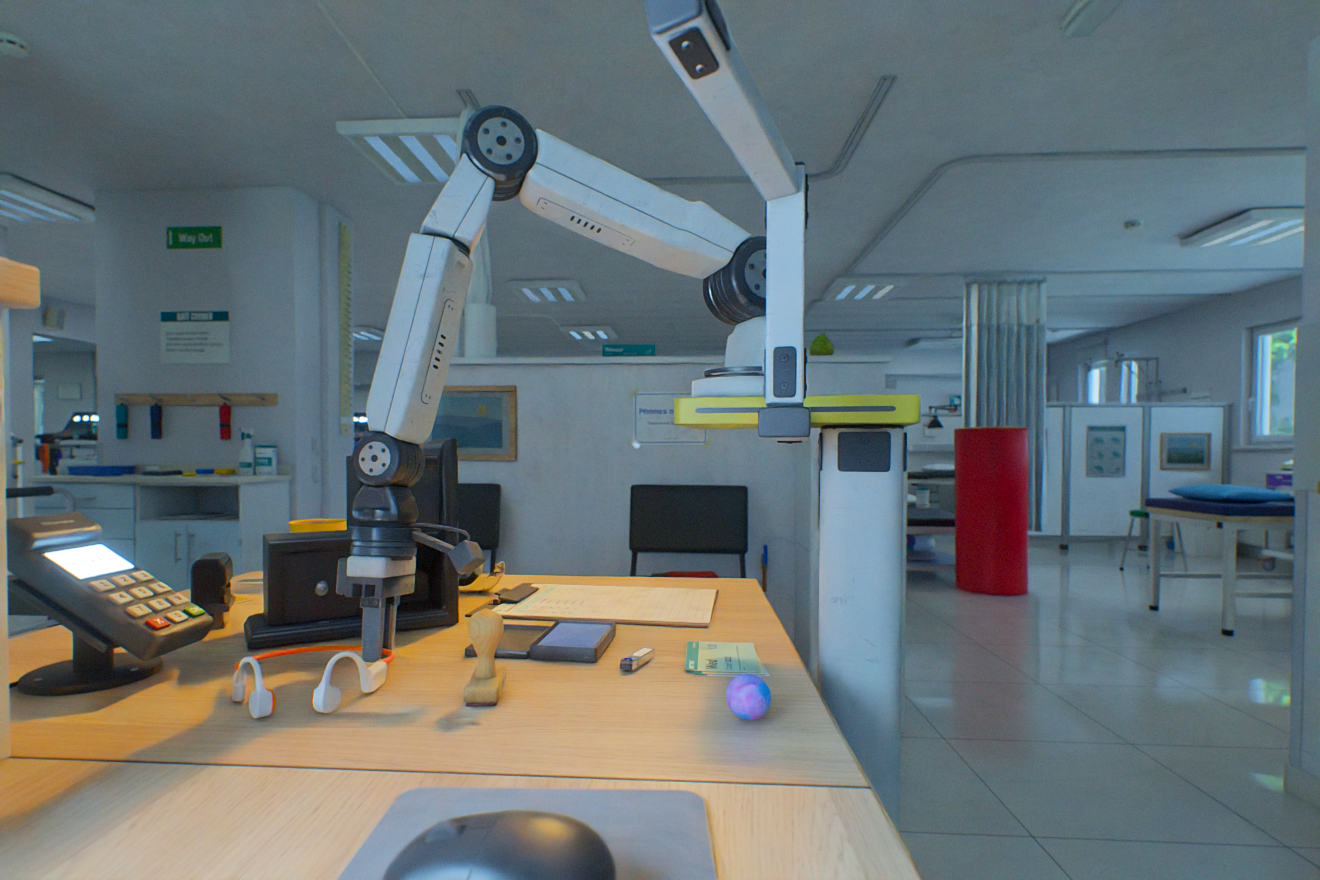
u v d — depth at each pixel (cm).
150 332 412.2
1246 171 379.2
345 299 448.0
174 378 411.8
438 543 68.9
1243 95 298.8
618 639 81.0
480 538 269.5
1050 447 686.1
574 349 1051.9
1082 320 807.3
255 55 271.1
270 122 326.6
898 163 370.4
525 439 280.0
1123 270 584.9
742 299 78.9
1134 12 242.8
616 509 278.1
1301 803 191.4
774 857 37.6
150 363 412.6
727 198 422.4
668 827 39.8
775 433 59.8
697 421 77.4
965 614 413.4
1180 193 411.7
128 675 65.0
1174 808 188.5
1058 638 360.7
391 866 33.0
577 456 278.7
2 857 37.3
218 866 36.6
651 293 677.2
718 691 63.6
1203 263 563.2
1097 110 312.3
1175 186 400.9
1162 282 626.3
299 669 69.5
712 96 42.6
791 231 59.5
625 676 67.7
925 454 866.7
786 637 82.2
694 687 64.6
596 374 277.5
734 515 262.4
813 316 789.2
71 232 493.2
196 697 61.6
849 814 42.1
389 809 41.7
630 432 277.1
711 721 56.5
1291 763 197.9
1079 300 701.5
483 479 281.5
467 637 81.7
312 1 238.4
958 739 233.3
